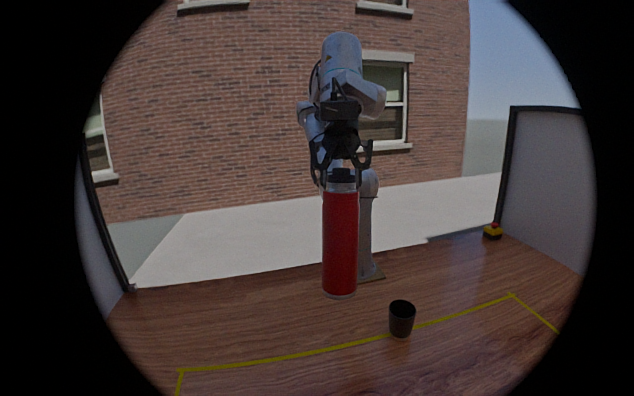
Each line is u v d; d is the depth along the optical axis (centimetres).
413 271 93.0
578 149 74.4
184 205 392.6
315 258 246.5
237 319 72.5
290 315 74.1
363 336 65.1
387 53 407.0
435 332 64.2
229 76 352.2
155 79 321.2
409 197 422.0
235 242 288.6
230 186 405.7
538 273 83.0
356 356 58.9
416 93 447.7
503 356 53.1
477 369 51.2
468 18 426.3
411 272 92.4
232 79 354.9
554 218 89.2
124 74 302.2
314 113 94.3
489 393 44.2
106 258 75.9
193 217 377.7
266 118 388.2
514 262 92.1
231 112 370.0
